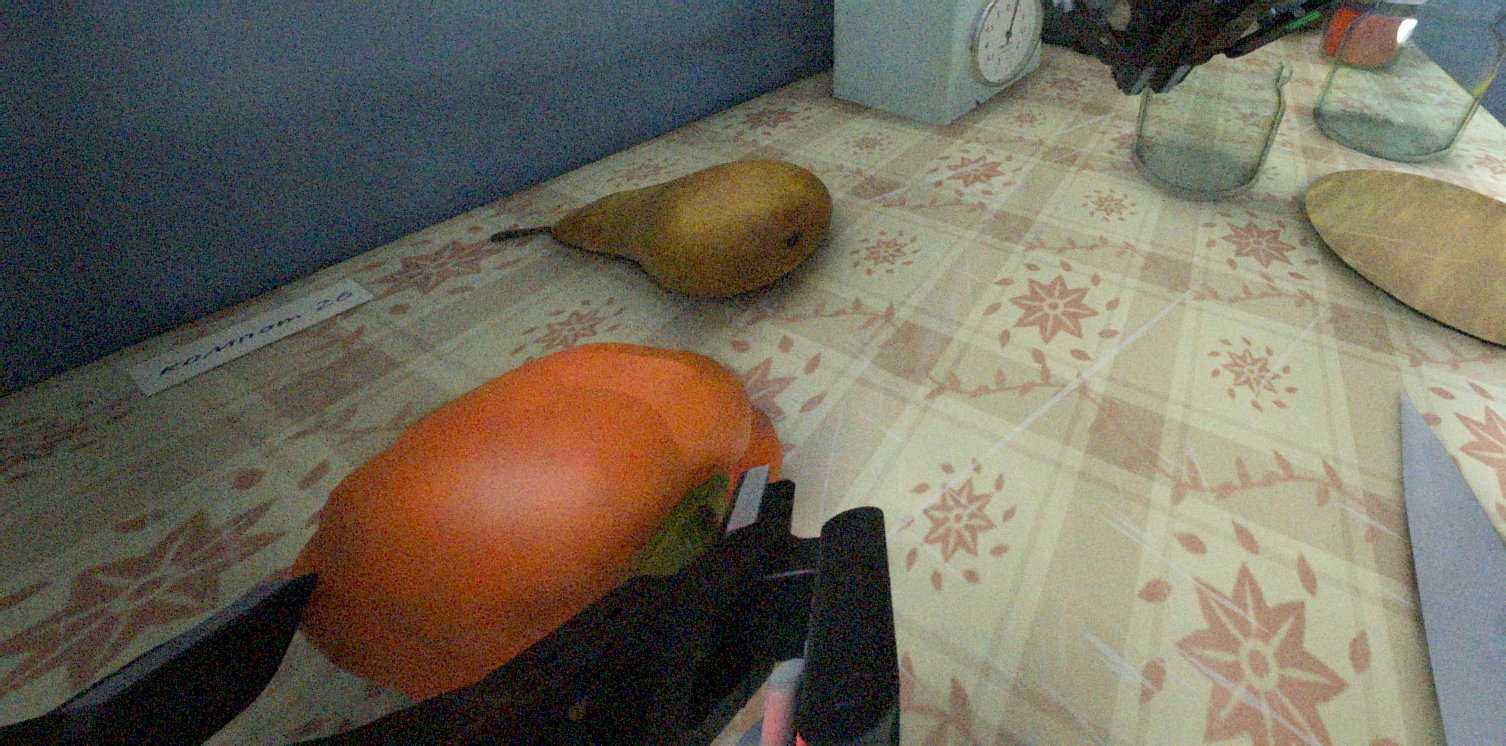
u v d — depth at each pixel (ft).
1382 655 0.439
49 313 0.618
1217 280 0.855
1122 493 0.545
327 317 0.681
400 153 0.859
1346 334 0.765
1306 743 0.391
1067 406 0.632
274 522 0.477
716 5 1.322
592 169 1.043
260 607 0.317
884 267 0.835
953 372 0.666
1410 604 0.473
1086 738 0.386
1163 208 1.040
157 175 0.660
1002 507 0.525
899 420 0.603
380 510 0.350
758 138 1.204
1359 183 1.157
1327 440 0.612
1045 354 0.700
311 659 0.399
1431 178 1.177
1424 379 0.700
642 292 0.756
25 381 0.615
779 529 0.343
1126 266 0.873
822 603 0.271
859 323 0.729
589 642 0.241
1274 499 0.548
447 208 0.933
